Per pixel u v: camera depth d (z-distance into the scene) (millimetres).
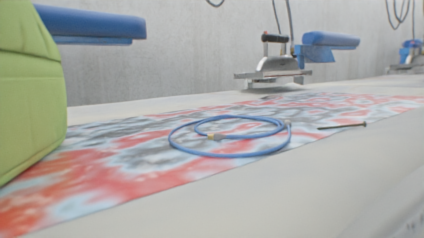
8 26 211
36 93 251
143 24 826
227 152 267
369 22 2207
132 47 1070
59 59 316
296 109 523
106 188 194
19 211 166
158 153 273
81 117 561
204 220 126
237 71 1414
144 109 646
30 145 235
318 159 212
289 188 155
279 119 428
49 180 214
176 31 1176
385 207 153
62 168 241
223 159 247
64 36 709
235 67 1402
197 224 123
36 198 183
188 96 851
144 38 851
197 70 1265
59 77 311
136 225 137
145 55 1106
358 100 614
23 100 227
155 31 1119
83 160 262
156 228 127
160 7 1119
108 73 1027
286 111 505
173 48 1177
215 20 1292
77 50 955
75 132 401
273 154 254
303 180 165
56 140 294
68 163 255
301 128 356
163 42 1146
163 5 1126
